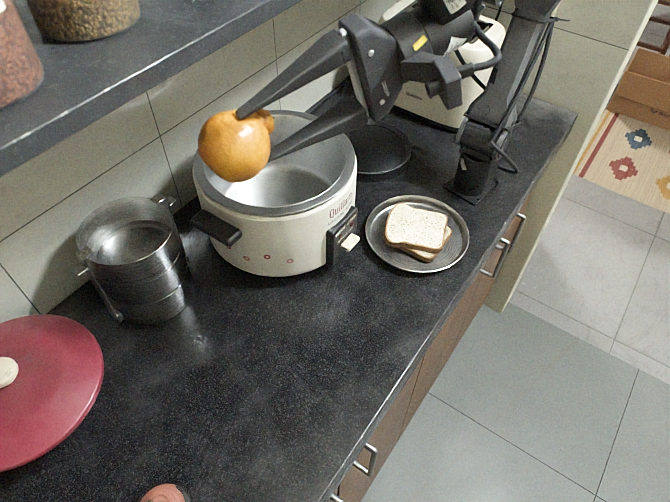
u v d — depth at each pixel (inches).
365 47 18.60
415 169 40.90
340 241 31.80
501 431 61.15
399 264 34.52
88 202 30.37
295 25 39.06
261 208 28.17
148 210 30.26
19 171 25.88
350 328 31.30
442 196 38.99
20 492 24.86
